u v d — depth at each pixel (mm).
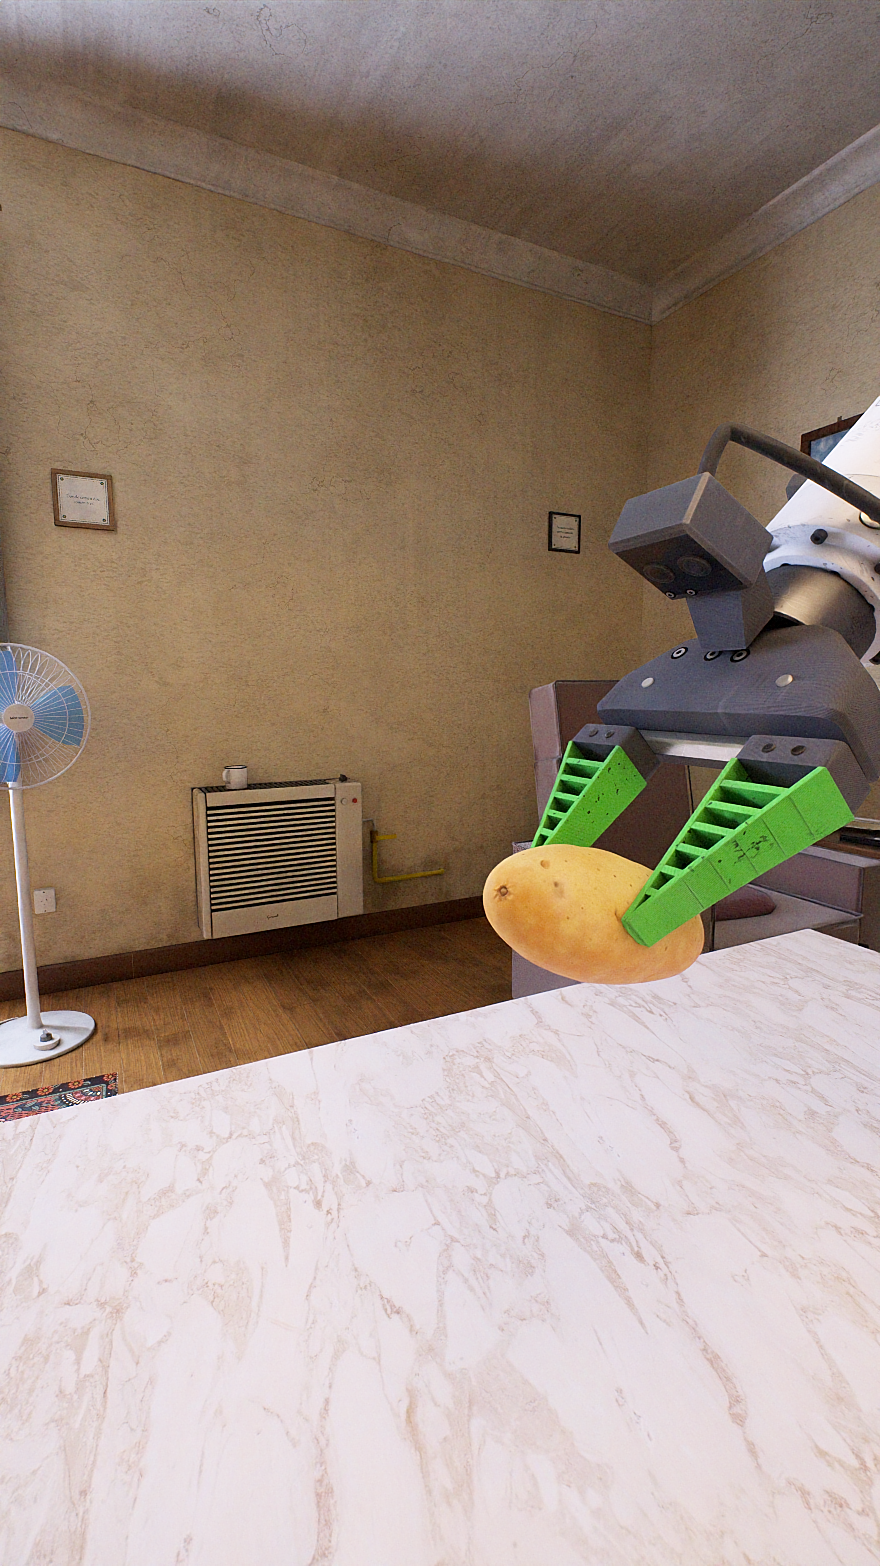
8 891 2360
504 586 3108
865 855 2011
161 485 2436
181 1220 387
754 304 2820
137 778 2505
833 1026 603
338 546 2746
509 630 3145
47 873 2407
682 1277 348
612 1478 260
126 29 1929
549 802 309
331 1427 279
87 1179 419
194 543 2505
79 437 2308
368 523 2791
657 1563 235
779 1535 243
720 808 236
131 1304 334
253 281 2498
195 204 2388
